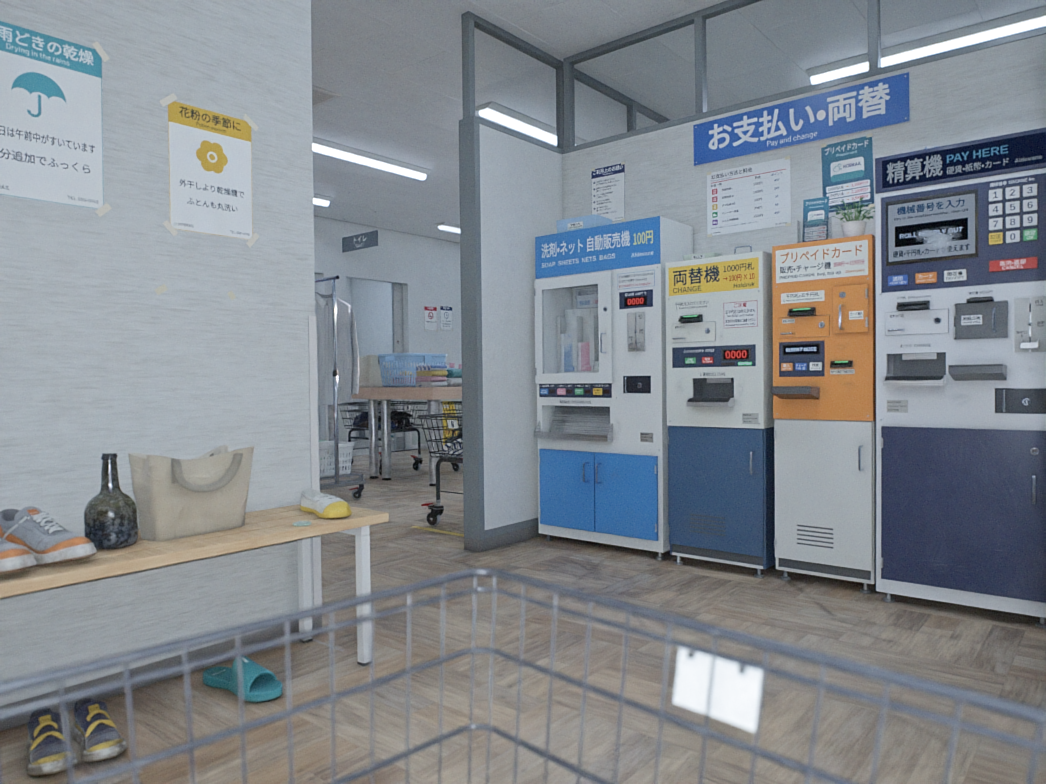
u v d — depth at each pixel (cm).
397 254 870.1
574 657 219.4
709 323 312.7
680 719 57.1
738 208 340.7
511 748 165.3
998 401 242.9
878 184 264.6
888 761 156.9
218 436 217.4
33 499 180.4
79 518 188.5
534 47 390.7
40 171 181.2
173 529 184.5
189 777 153.9
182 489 185.4
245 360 224.0
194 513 188.9
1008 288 240.4
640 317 337.6
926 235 255.1
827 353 284.9
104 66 192.5
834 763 156.6
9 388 176.5
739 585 292.9
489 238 360.3
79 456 188.5
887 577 264.7
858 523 279.0
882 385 266.0
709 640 232.0
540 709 184.9
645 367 337.0
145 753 164.1
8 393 176.3
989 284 243.6
